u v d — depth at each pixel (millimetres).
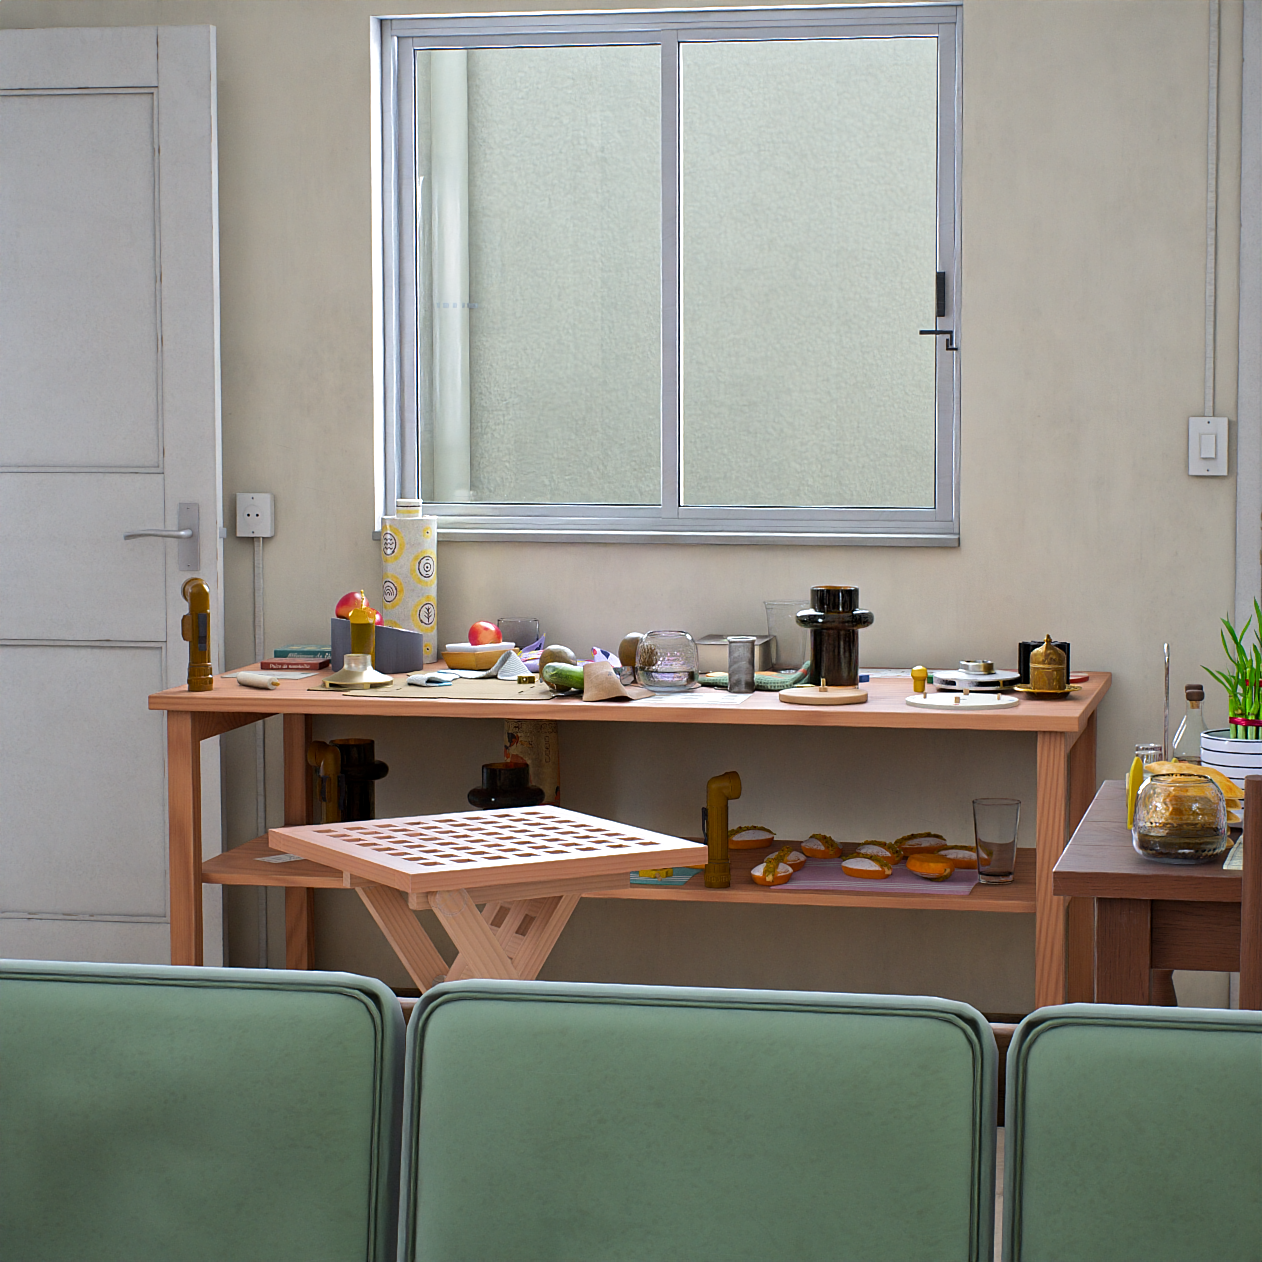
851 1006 2846
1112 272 6284
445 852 4931
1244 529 6260
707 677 6094
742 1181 2826
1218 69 6208
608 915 6615
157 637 6594
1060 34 6266
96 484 6589
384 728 6685
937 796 6448
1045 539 6357
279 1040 2921
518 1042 2879
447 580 6627
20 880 6707
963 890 5839
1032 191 6304
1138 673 6340
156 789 6635
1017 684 5982
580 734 6595
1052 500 6347
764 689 6011
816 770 6496
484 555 6606
